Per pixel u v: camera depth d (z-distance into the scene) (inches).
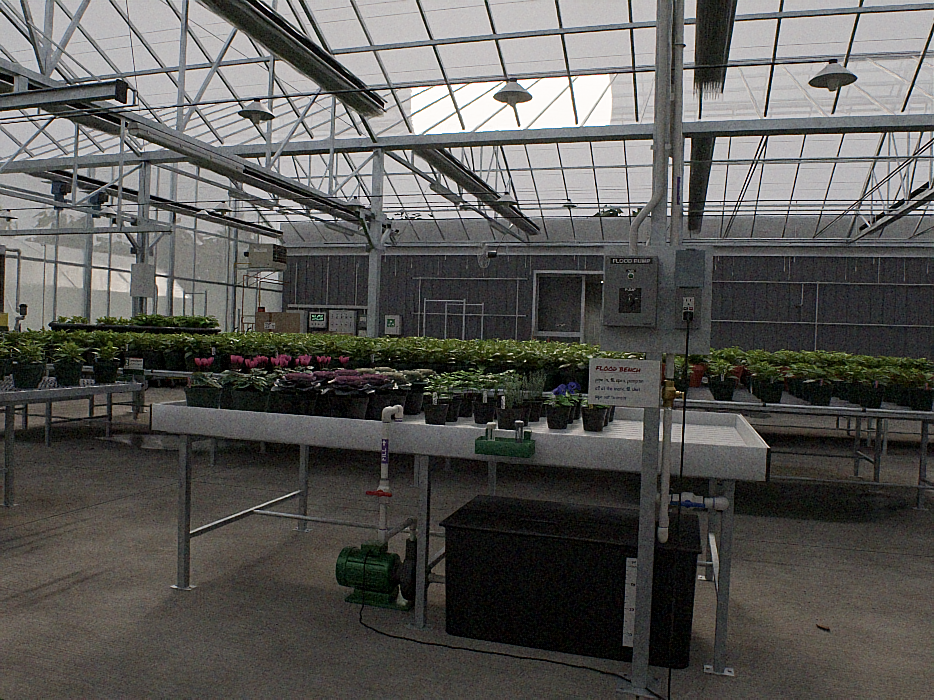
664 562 97.25
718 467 93.48
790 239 572.43
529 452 97.41
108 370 176.52
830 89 126.41
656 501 96.31
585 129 299.26
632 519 111.55
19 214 434.20
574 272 646.66
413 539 116.79
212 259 621.40
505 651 101.77
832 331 586.14
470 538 105.21
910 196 428.13
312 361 223.99
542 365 205.00
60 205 317.66
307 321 724.95
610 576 99.45
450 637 106.02
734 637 108.53
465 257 677.49
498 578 104.17
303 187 265.41
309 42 239.10
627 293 87.86
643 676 91.15
